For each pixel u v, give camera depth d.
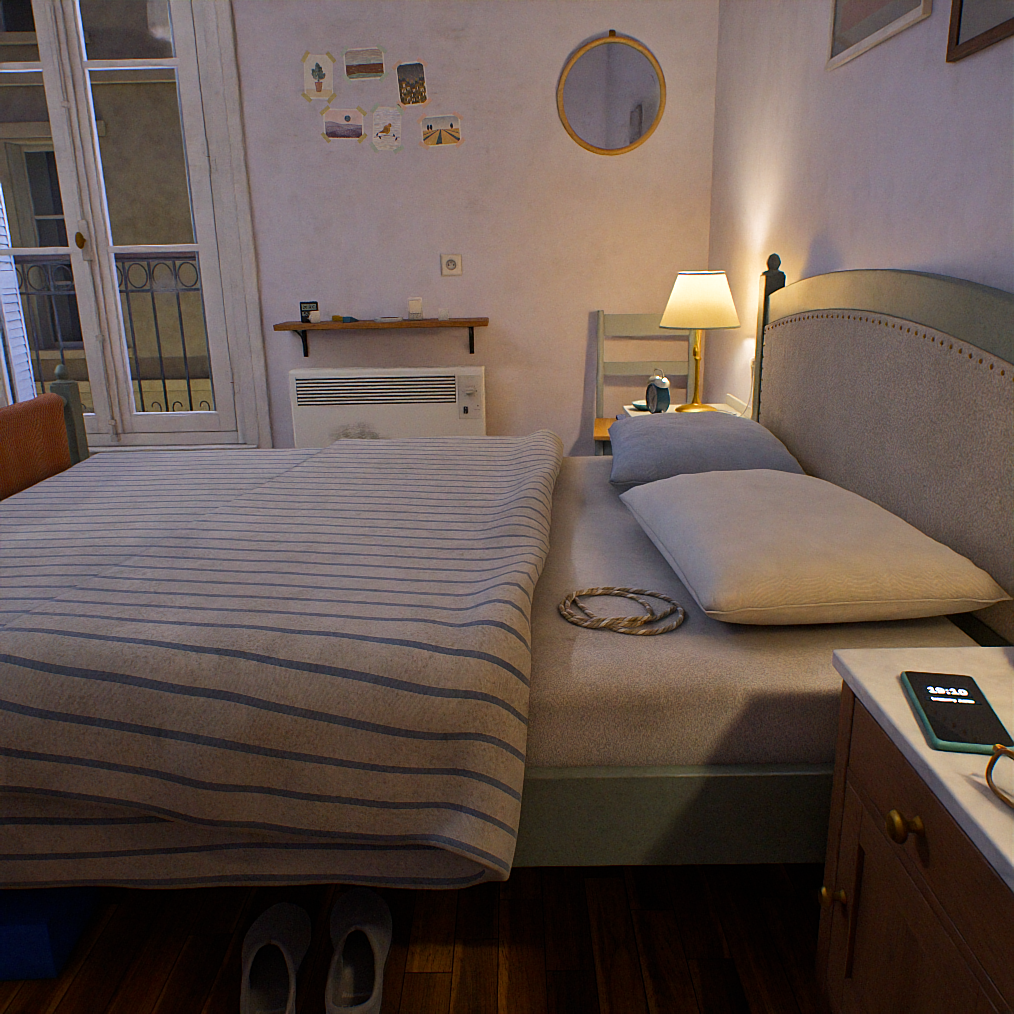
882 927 0.950
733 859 1.170
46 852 1.130
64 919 1.364
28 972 1.326
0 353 3.483
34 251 3.367
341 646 1.117
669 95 3.164
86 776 1.081
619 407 3.482
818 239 2.133
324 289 3.363
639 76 3.141
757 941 1.375
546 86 3.159
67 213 3.322
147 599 1.265
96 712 1.086
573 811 1.151
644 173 3.239
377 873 1.127
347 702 1.079
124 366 3.490
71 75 3.179
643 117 3.179
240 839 1.133
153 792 1.085
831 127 2.034
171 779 1.079
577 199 3.266
